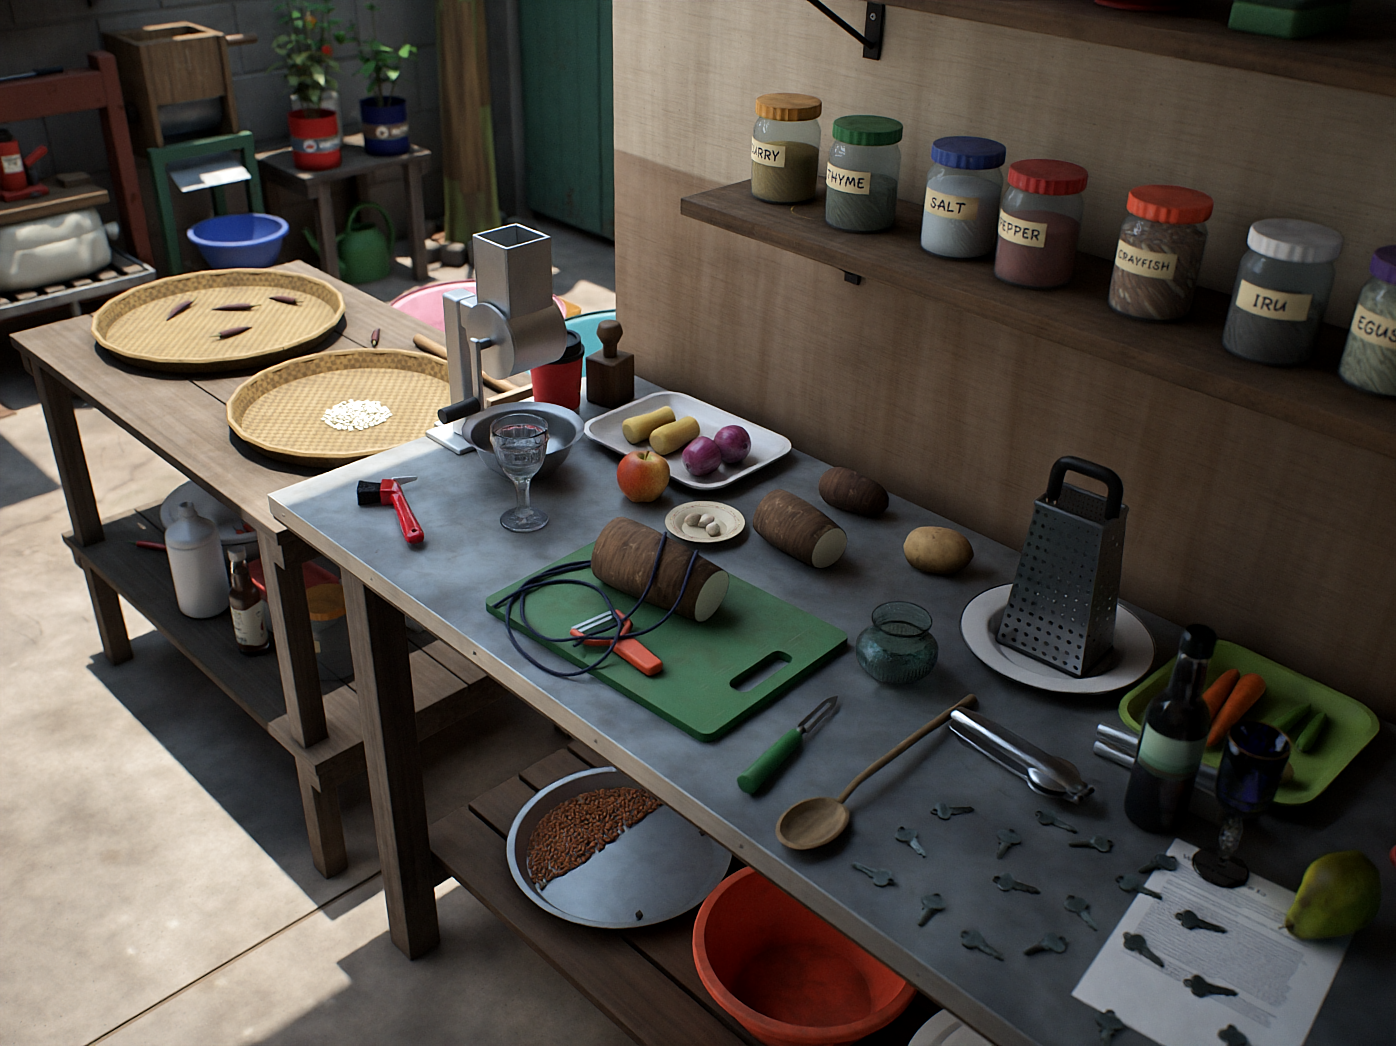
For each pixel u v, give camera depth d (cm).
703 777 134.5
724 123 186.2
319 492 182.1
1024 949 116.3
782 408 198.0
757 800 131.7
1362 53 109.2
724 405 207.0
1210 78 136.0
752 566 168.4
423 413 227.2
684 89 189.5
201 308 265.0
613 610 154.8
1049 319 135.2
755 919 197.3
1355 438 116.9
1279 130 132.9
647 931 201.0
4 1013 209.7
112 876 234.8
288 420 223.8
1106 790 134.1
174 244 418.5
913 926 118.3
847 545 173.2
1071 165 140.9
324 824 229.4
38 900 229.7
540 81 509.4
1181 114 139.4
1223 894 122.3
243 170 423.2
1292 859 126.4
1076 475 164.7
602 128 493.5
